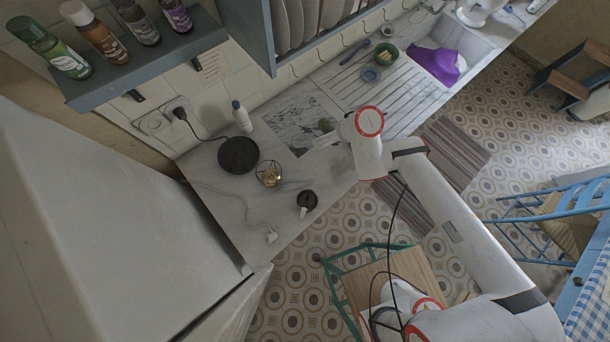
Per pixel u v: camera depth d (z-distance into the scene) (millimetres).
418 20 1294
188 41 463
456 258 1648
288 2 428
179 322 344
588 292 910
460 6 1370
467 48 1363
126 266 329
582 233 1325
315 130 975
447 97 1099
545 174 1964
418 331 311
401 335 419
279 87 999
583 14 1948
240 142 912
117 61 416
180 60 458
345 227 1671
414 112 1060
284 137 951
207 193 843
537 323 292
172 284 394
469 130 2076
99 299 256
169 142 787
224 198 841
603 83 2107
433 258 1636
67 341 228
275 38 481
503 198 1773
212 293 497
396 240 1663
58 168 347
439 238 1692
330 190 882
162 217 543
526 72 2410
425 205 470
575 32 2047
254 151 902
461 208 421
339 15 524
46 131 384
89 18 349
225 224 807
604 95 1969
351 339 1419
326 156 935
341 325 1442
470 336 289
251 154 897
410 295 698
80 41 420
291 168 904
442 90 1124
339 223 1678
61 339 228
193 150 901
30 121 366
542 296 324
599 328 862
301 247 1597
